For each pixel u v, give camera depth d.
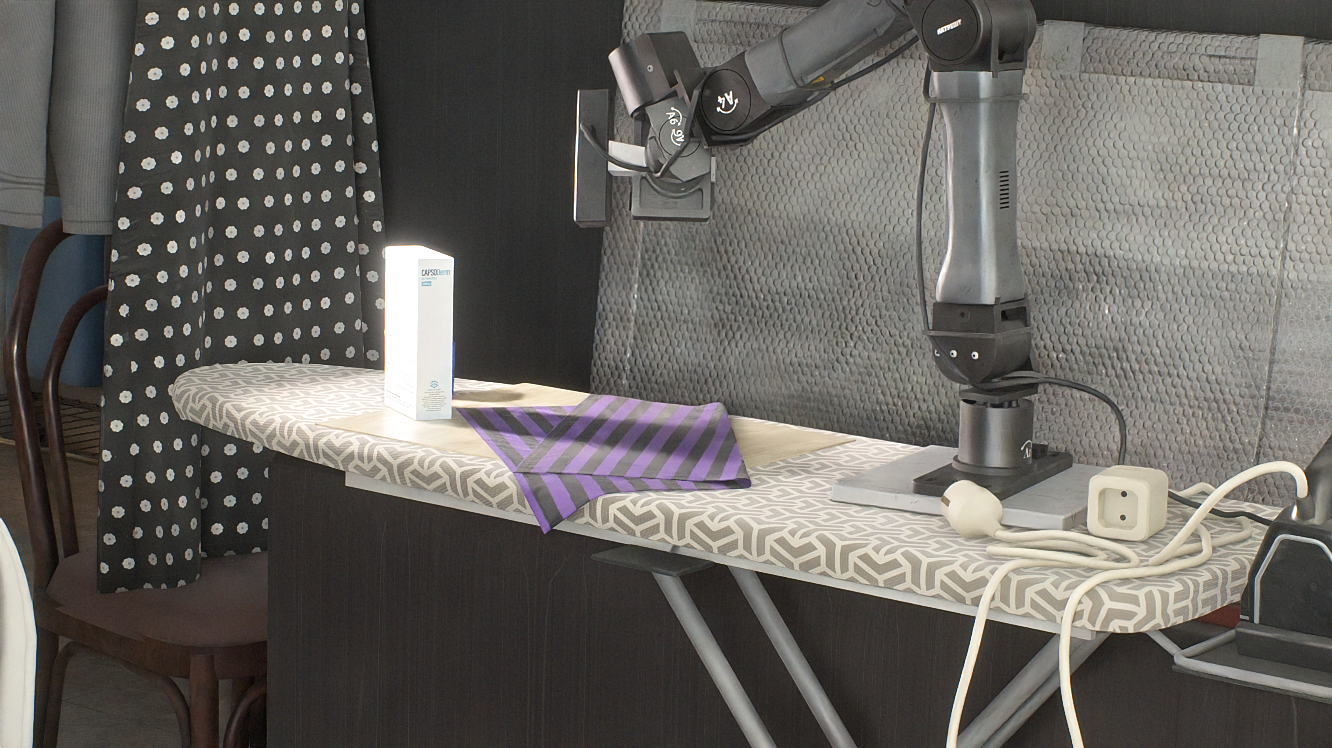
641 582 2.950
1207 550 2.274
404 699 3.171
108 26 3.401
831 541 2.327
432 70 3.762
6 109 3.359
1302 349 2.991
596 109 2.710
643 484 2.488
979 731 2.439
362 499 3.179
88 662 5.021
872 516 2.407
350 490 3.189
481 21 3.702
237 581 3.615
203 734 3.503
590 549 2.989
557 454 2.595
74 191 3.421
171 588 3.584
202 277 3.437
